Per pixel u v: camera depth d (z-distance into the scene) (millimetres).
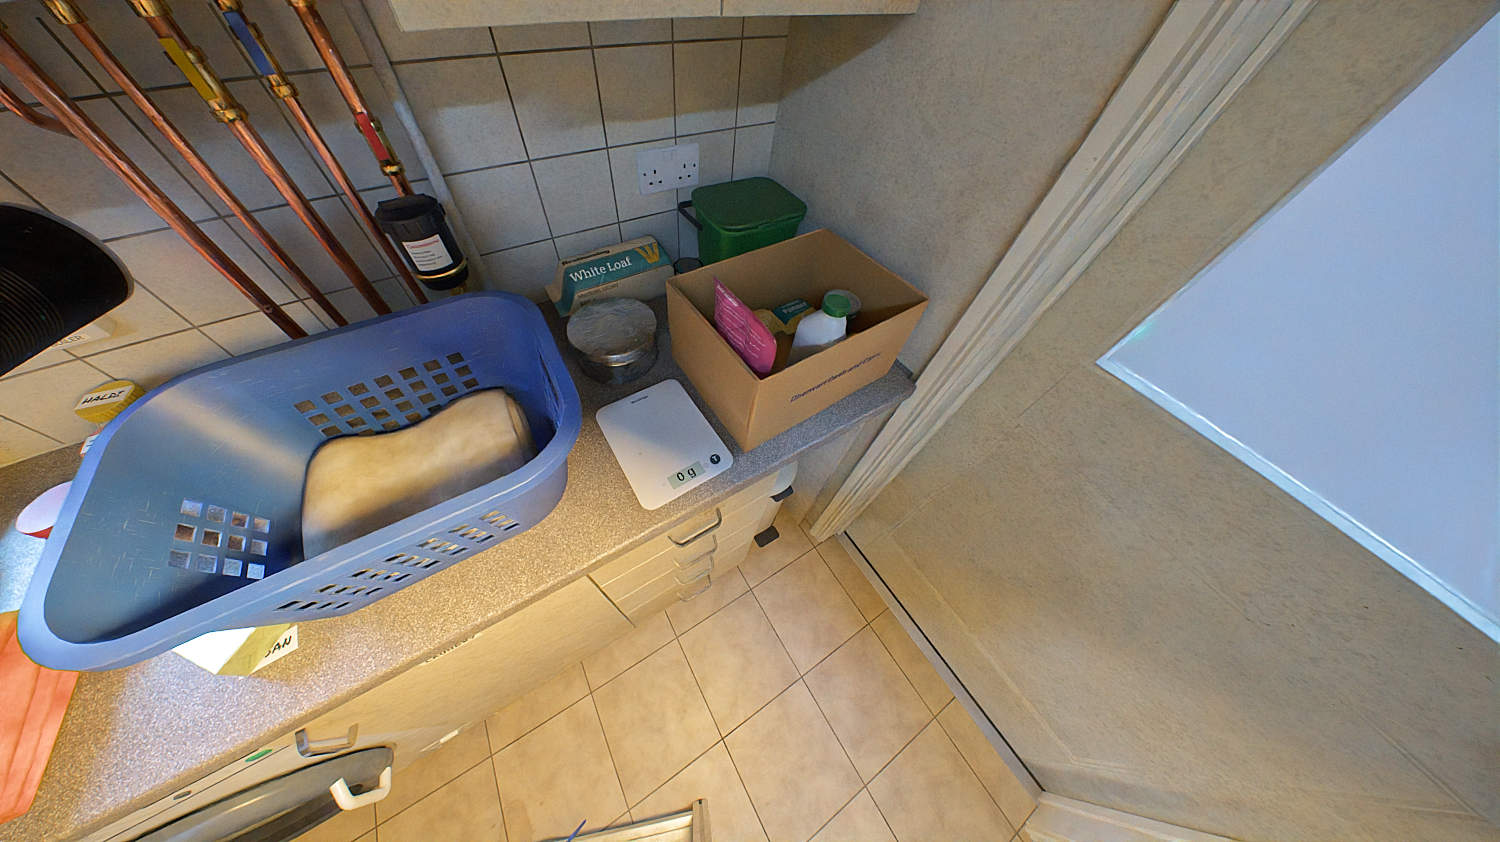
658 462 621
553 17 344
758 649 1242
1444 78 300
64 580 314
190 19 409
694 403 699
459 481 530
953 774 1064
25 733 370
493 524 476
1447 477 366
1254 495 491
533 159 684
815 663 1223
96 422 530
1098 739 840
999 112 505
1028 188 509
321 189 567
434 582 512
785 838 975
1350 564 435
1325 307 402
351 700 501
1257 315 448
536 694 1143
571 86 637
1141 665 703
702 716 1129
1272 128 381
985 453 836
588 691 1154
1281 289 425
